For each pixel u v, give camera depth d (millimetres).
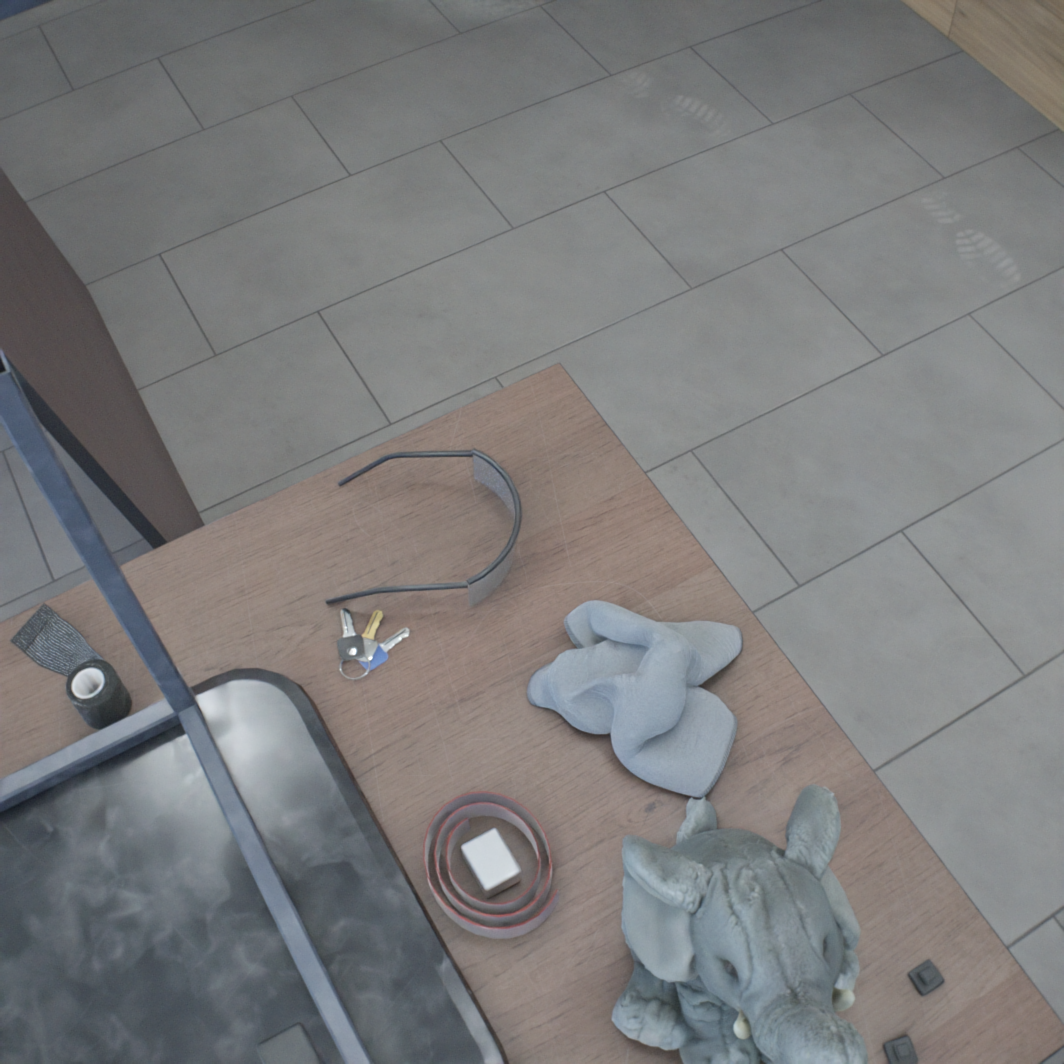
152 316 2395
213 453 2211
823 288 2389
